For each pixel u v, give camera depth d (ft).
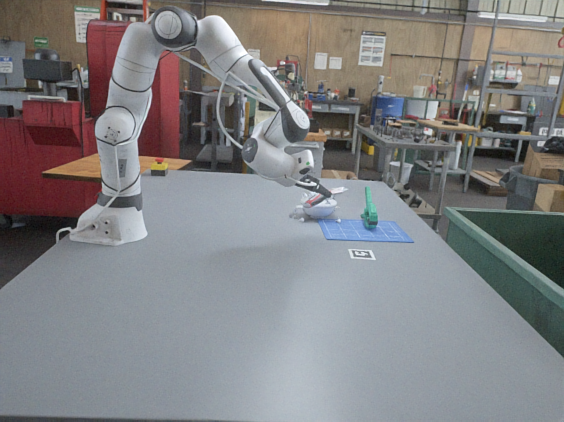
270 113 10.494
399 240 5.063
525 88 28.682
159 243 4.553
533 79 28.782
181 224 5.132
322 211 5.498
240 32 27.191
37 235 11.817
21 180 11.444
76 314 3.202
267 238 4.882
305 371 2.757
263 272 4.060
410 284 4.018
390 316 3.458
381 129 13.673
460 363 2.938
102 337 2.959
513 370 2.902
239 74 4.111
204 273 3.964
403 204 6.552
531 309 4.027
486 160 28.043
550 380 2.828
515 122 27.437
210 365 2.754
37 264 3.922
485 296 3.887
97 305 3.337
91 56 11.678
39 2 26.232
